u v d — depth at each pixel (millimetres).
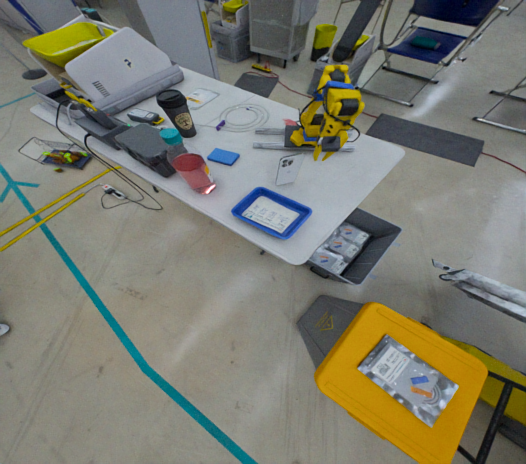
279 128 655
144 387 939
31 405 914
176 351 1001
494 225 1290
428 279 1144
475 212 1334
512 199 1375
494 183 1437
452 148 1588
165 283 1150
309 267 1182
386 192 1413
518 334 1018
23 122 1790
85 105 552
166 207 1378
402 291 1116
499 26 2504
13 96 1965
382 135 1663
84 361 987
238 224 522
